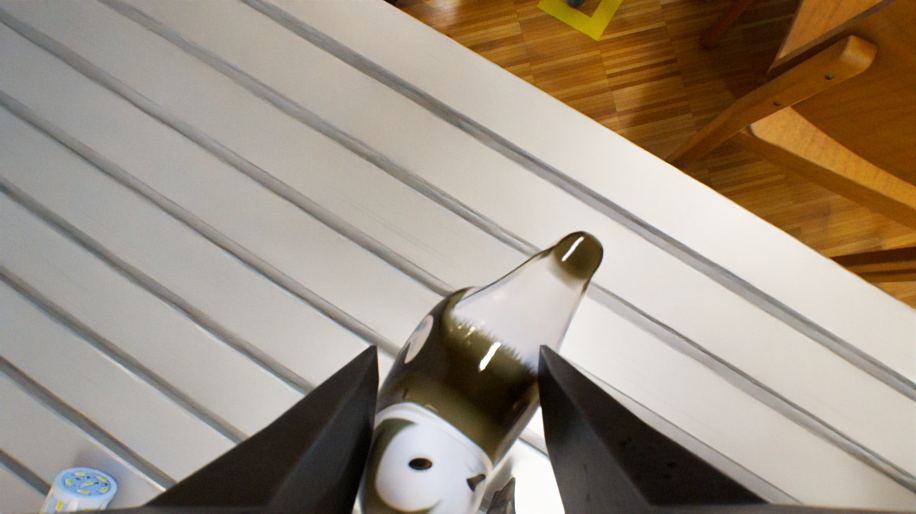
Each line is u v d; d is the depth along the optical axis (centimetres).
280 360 35.0
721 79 116.6
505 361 12.3
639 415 34.8
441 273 35.0
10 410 35.5
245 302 35.4
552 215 35.0
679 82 116.9
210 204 36.1
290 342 35.0
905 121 49.5
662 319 34.1
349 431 9.9
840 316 33.6
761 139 69.4
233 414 34.8
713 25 111.2
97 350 35.6
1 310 36.1
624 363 34.0
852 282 33.8
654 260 34.4
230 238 35.8
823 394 33.3
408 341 13.4
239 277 35.6
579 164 35.2
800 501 32.8
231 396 34.9
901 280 99.4
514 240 36.1
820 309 33.7
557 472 10.7
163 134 36.6
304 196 35.9
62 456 35.1
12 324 36.0
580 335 34.2
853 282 33.8
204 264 35.7
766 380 33.5
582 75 118.0
